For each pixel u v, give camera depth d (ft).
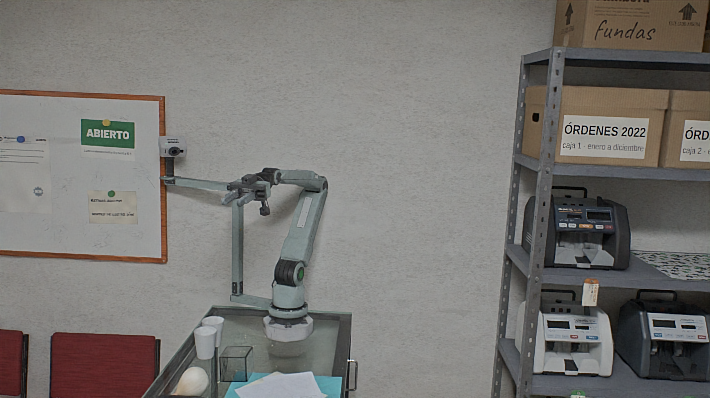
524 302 6.811
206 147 7.138
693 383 6.387
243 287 7.438
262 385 5.407
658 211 7.106
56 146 7.153
